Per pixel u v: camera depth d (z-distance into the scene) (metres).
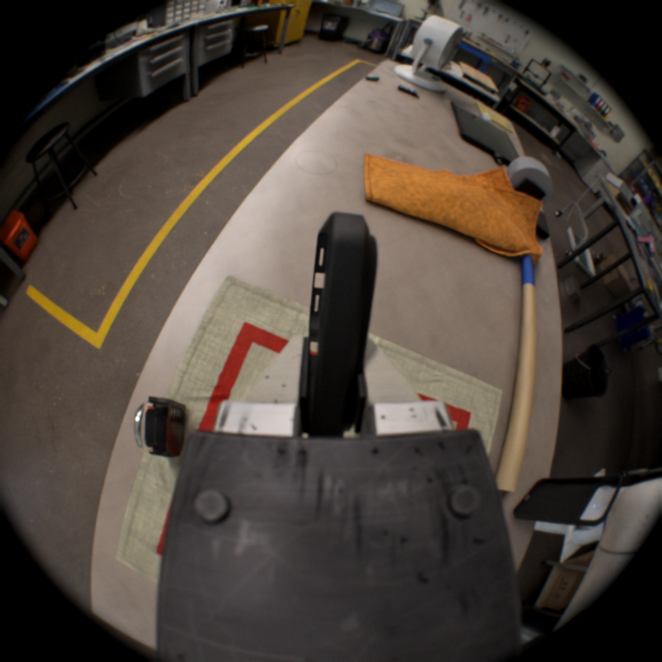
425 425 0.070
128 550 0.198
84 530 0.618
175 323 0.302
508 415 0.353
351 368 0.087
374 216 0.412
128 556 0.194
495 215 0.429
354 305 0.080
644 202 1.101
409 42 2.454
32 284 0.860
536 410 0.367
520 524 0.301
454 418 0.334
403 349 0.349
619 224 1.016
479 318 0.393
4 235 0.638
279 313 0.331
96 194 1.095
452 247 0.428
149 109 1.414
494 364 0.374
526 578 0.882
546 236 0.510
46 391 0.760
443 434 0.055
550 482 0.308
